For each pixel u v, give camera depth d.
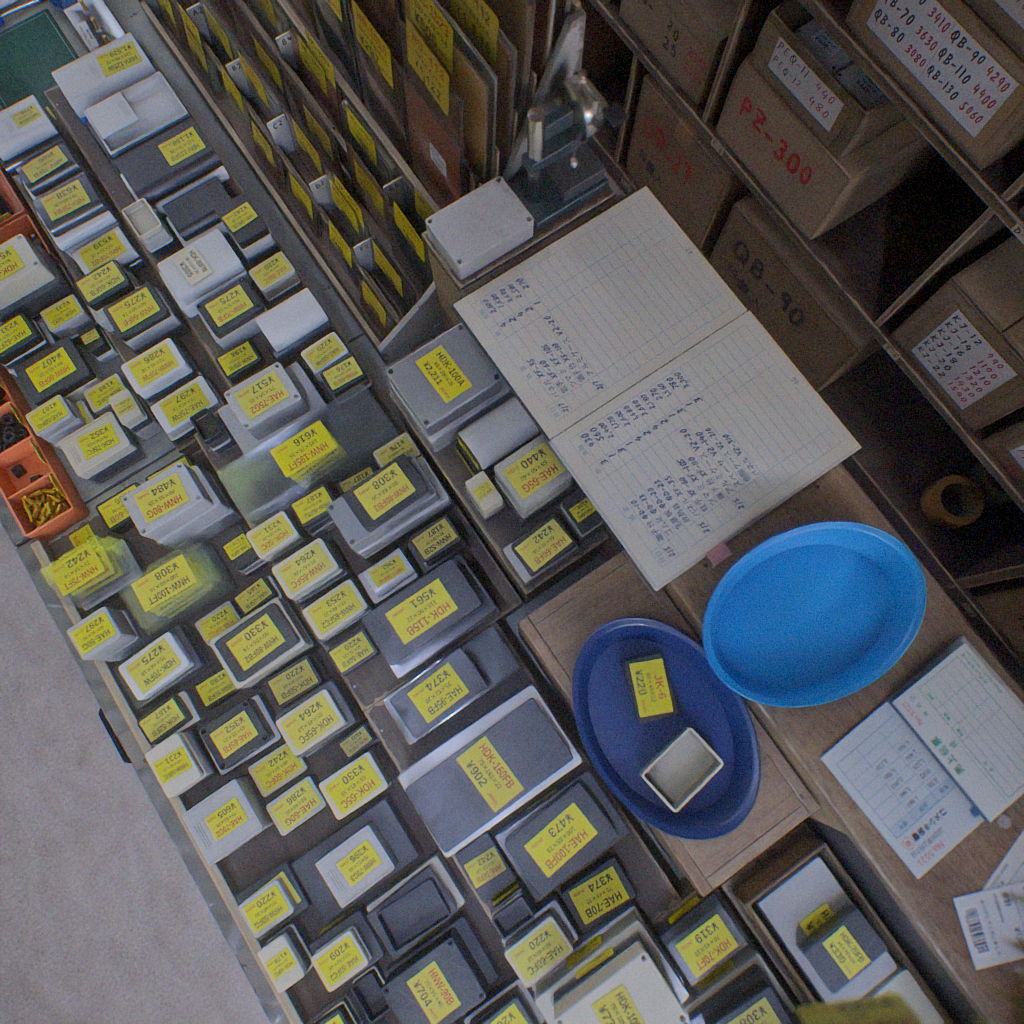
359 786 0.839
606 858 0.828
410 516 0.848
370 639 0.879
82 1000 1.540
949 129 1.059
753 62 1.308
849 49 1.115
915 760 0.698
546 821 0.782
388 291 1.031
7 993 1.542
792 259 1.559
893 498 1.712
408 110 0.879
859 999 0.340
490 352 0.786
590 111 0.706
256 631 0.859
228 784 0.864
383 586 0.871
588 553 0.883
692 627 0.779
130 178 0.983
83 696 1.673
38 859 1.599
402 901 0.833
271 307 0.999
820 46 1.286
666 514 0.748
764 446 0.764
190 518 0.897
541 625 0.772
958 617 0.730
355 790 0.839
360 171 0.977
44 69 1.150
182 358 0.953
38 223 1.086
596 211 0.828
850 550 0.741
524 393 0.776
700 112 1.519
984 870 0.679
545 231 0.822
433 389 0.814
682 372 0.782
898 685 0.715
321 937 0.842
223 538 0.924
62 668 1.687
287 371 0.946
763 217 1.579
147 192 0.980
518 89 0.754
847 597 0.731
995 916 0.670
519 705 0.813
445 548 0.866
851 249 1.451
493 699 0.887
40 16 1.172
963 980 0.660
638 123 1.728
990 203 1.060
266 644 0.855
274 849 0.895
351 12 0.856
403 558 0.878
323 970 0.806
